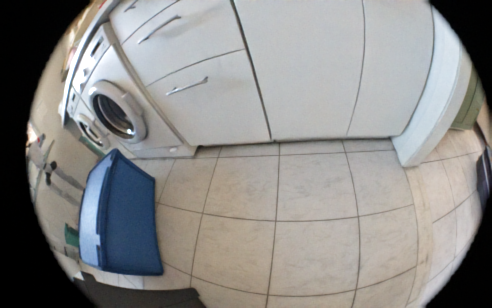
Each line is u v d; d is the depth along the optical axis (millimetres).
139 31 196
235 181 602
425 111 265
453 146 333
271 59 311
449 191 240
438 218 218
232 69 343
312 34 237
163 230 502
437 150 395
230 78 368
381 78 281
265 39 265
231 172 635
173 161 767
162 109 476
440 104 171
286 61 311
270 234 439
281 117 477
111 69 268
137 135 534
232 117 497
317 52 275
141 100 415
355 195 450
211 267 383
